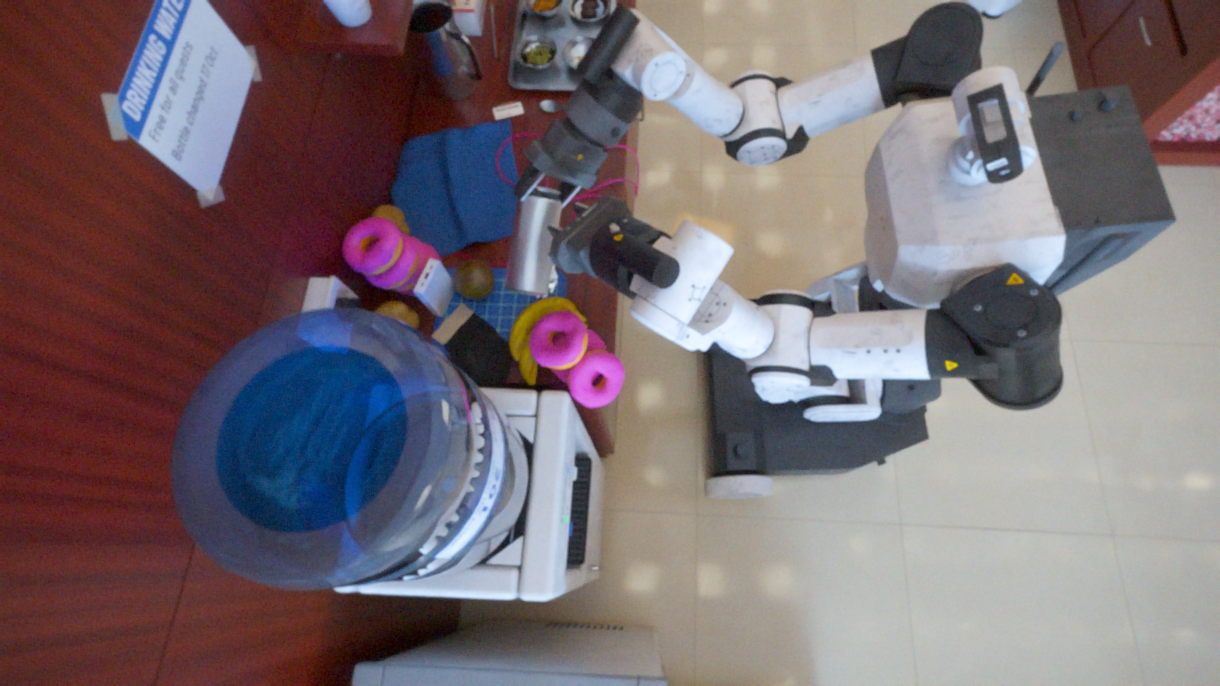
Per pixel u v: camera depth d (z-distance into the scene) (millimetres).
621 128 843
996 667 1744
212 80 744
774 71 2468
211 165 747
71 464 586
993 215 757
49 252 557
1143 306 2106
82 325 591
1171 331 2074
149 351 668
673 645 1772
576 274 1181
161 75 670
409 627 1427
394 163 1251
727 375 1844
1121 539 1855
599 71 788
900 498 1902
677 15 2574
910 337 766
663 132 2376
